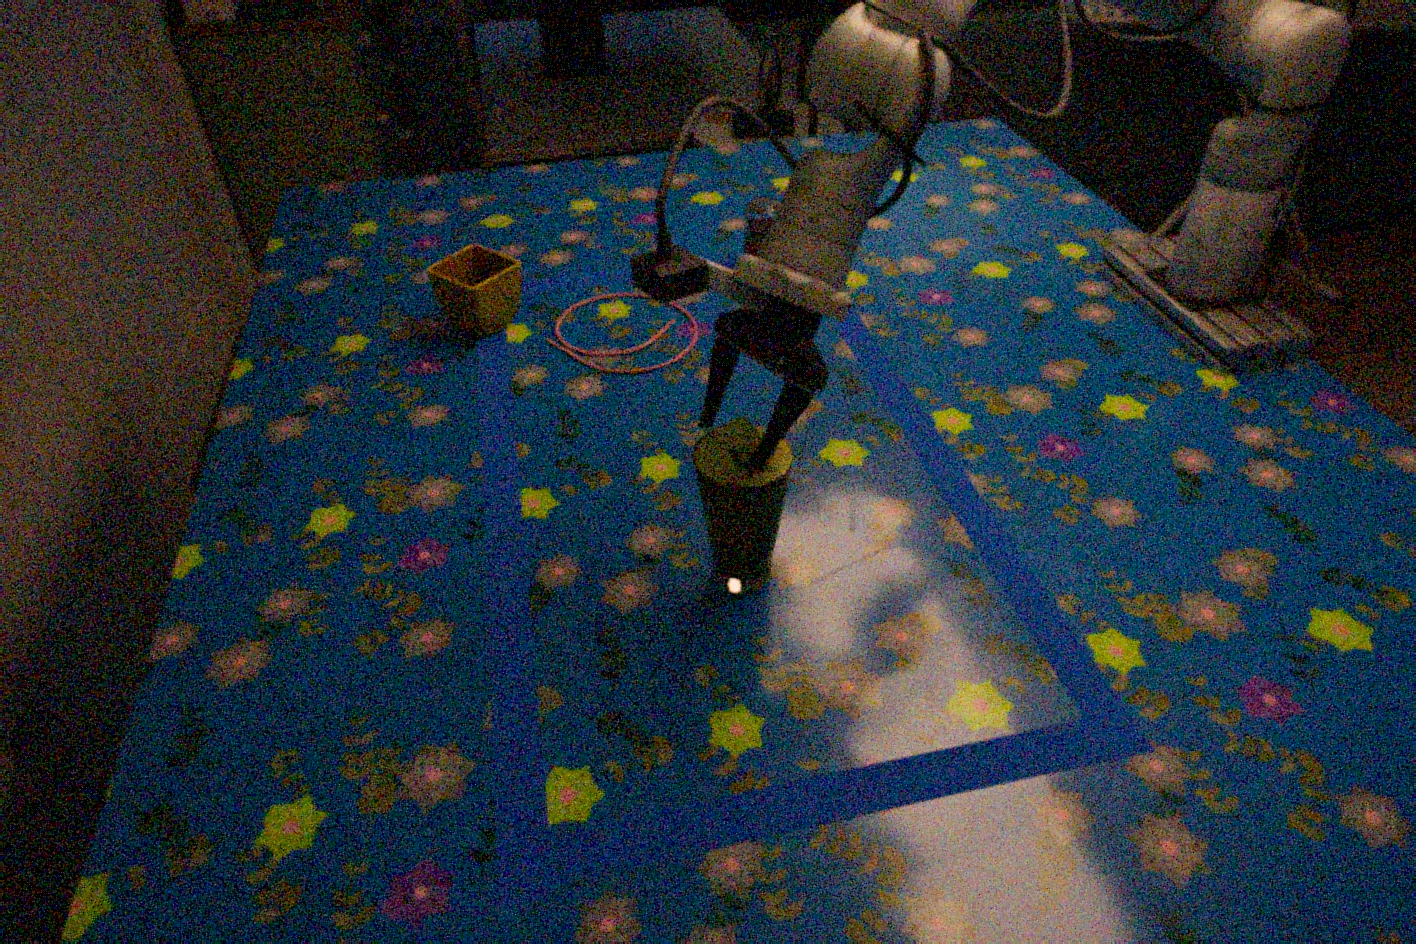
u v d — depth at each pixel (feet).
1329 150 9.986
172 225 8.140
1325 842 2.278
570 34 12.751
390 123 10.766
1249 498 3.215
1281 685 2.625
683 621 2.816
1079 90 8.876
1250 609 2.836
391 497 3.258
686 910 2.160
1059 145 9.197
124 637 5.883
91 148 6.852
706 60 13.612
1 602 4.742
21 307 5.337
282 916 2.163
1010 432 3.505
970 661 2.694
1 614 4.727
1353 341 9.128
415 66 15.855
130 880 2.234
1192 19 3.178
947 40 2.410
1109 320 4.103
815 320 2.465
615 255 4.614
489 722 2.551
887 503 3.211
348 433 3.538
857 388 3.732
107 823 2.345
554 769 2.440
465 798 2.380
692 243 4.705
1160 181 9.725
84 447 5.775
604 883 2.209
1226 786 2.390
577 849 2.272
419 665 2.702
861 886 2.199
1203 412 3.588
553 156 11.257
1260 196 3.639
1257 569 2.962
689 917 2.148
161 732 2.543
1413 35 9.346
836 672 2.667
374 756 2.476
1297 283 9.993
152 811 2.367
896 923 2.134
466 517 3.177
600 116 11.923
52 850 3.782
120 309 6.885
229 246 9.009
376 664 2.706
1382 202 10.569
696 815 2.336
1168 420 3.552
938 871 2.225
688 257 2.233
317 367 3.880
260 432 3.547
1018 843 2.276
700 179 5.303
